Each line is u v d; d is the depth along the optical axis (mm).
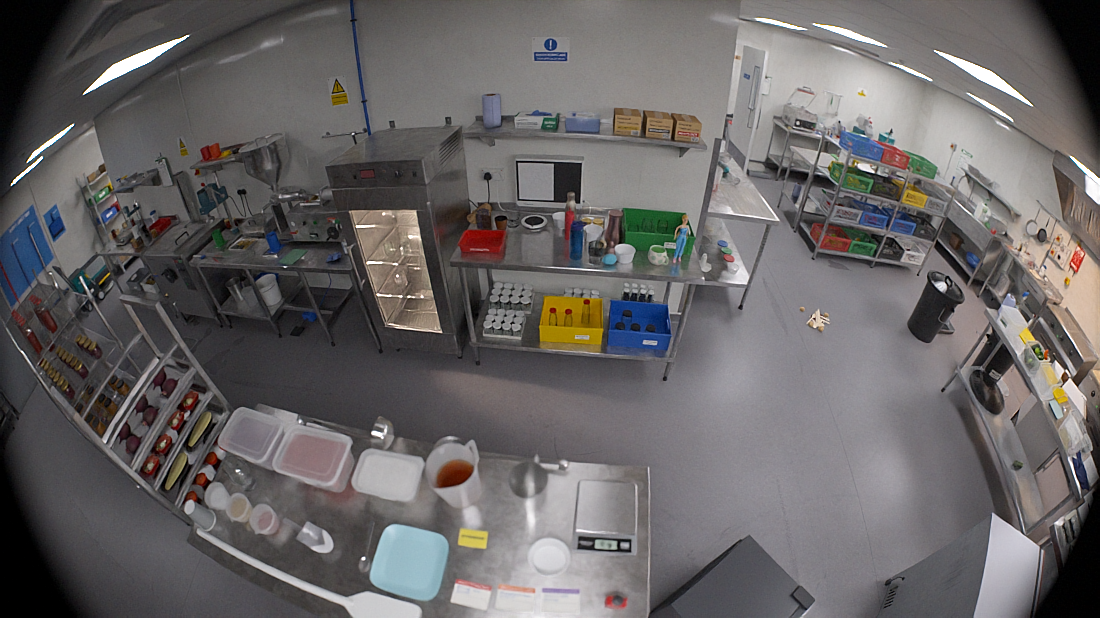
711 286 3491
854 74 4763
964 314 3164
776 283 3543
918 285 3588
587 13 1797
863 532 1664
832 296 3397
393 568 958
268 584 838
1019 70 557
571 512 1133
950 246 4067
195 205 2850
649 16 1764
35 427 1512
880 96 4852
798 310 3234
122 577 1060
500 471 1242
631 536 1043
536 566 992
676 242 2095
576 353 2569
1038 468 1341
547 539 1013
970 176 3719
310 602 828
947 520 1530
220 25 1383
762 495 1969
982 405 1861
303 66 2047
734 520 1871
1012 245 2955
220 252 2539
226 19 1299
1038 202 2287
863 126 4949
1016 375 2338
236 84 2099
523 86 2110
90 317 3029
